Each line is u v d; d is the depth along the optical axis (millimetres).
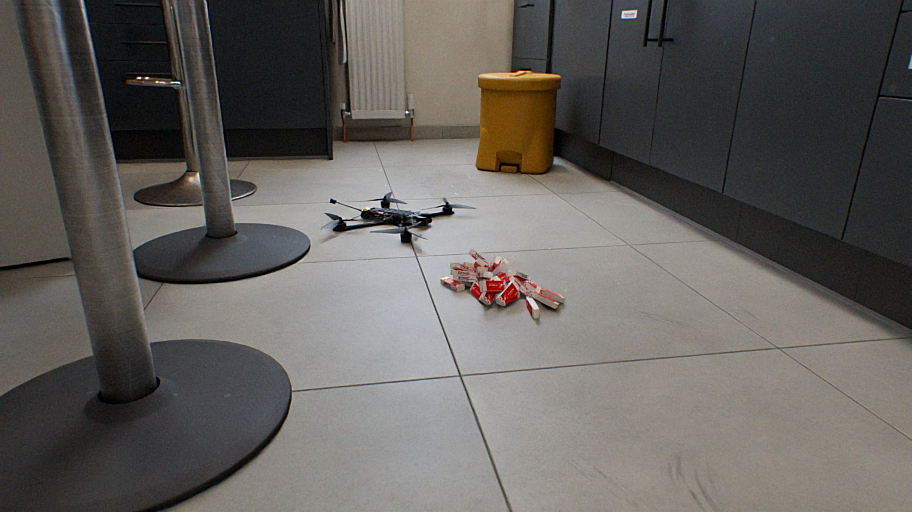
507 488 756
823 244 1356
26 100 1372
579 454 819
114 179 771
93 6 2438
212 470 763
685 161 1758
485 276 1300
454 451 822
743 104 1497
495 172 2576
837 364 1057
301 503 730
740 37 1497
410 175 2507
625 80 2097
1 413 867
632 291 1355
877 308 1231
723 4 1556
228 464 775
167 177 2428
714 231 1746
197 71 1401
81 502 705
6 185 1396
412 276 1431
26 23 679
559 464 799
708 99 1636
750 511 725
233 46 2574
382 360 1054
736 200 1642
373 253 1584
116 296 799
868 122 1153
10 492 720
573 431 867
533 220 1888
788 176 1360
